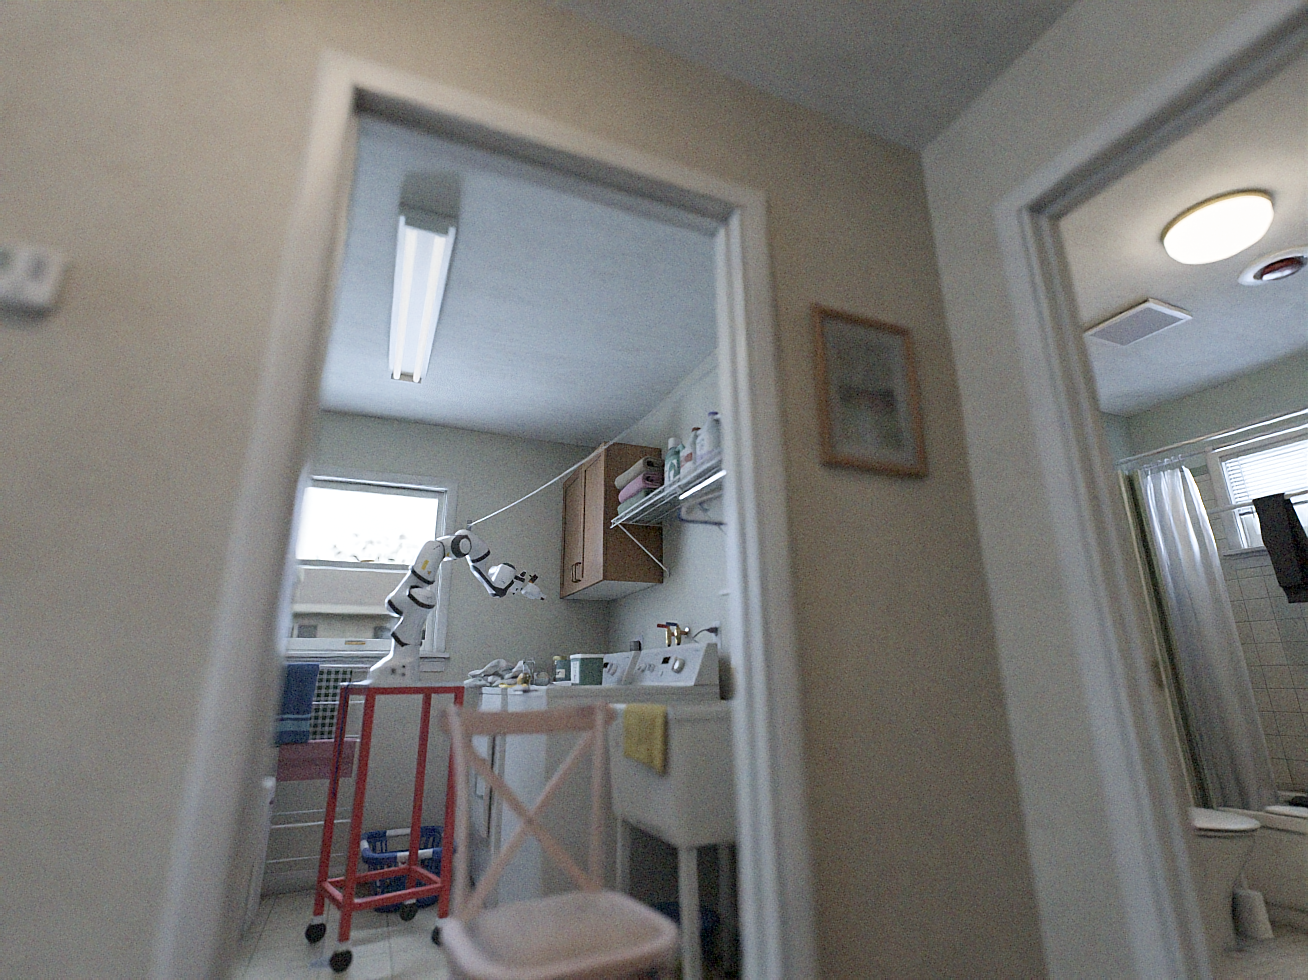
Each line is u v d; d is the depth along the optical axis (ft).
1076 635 4.427
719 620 9.102
